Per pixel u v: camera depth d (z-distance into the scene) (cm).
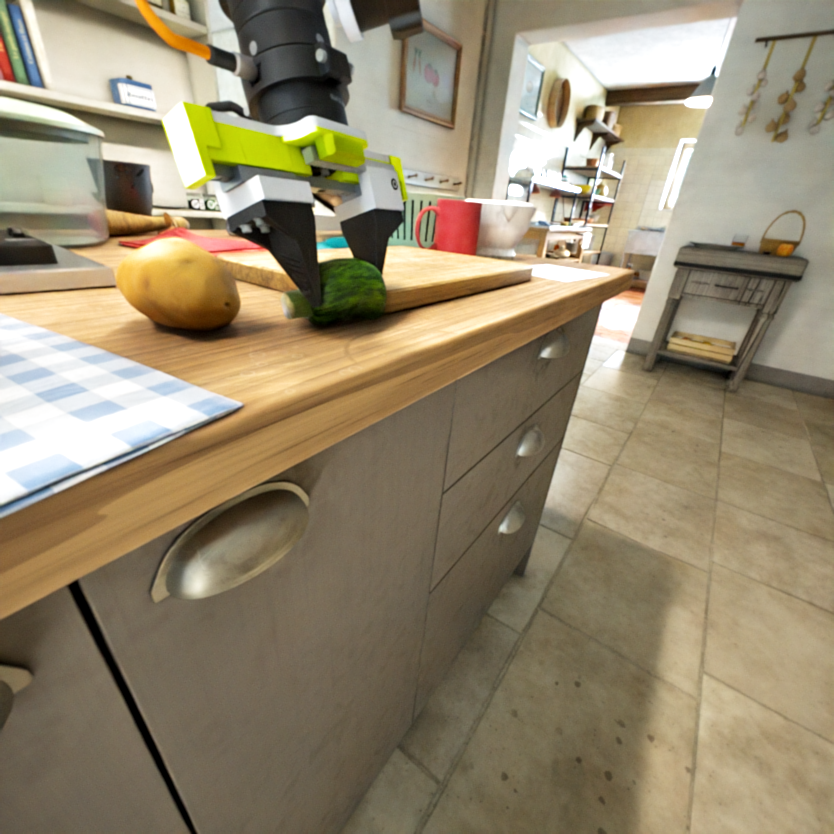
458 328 32.3
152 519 15.3
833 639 114.1
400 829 73.0
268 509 23.8
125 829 25.0
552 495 163.5
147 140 172.0
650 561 135.5
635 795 79.7
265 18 22.7
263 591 28.0
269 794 38.7
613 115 557.6
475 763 82.4
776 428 235.8
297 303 27.4
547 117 453.6
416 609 55.1
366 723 54.2
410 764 81.6
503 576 98.7
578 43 425.7
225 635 26.4
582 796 79.0
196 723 27.0
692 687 99.4
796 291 277.6
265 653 30.6
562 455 191.6
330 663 39.8
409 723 72.6
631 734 89.2
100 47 151.5
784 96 244.1
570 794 79.1
